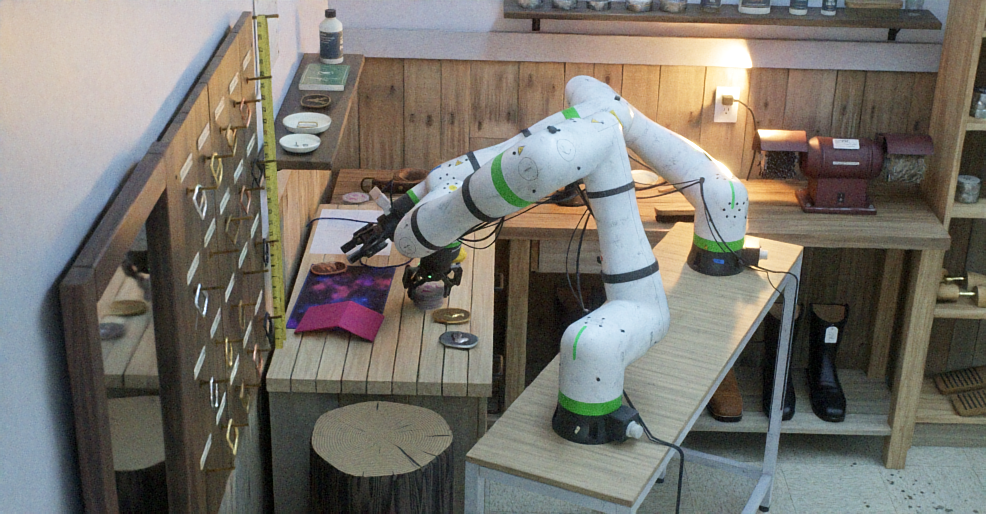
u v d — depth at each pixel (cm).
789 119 444.9
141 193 186.1
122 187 196.2
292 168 307.7
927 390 471.2
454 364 320.6
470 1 429.6
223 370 254.8
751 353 479.9
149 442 201.8
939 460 454.5
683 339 340.2
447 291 346.3
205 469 240.2
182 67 232.0
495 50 434.0
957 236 457.7
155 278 202.9
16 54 151.3
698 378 323.2
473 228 313.5
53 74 164.1
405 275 339.8
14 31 150.4
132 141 201.0
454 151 449.9
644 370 325.9
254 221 283.1
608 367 290.7
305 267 364.7
